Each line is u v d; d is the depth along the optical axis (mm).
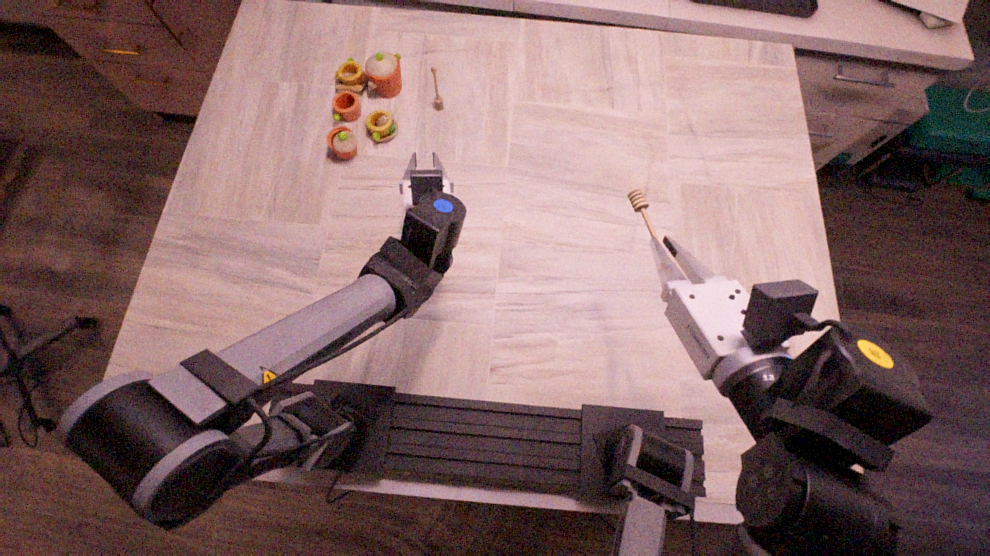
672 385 740
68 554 1423
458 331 761
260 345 335
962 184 1953
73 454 1521
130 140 1933
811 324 302
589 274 800
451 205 501
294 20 977
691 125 909
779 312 315
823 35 1024
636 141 893
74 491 1483
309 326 373
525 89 929
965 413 1630
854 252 1833
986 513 1520
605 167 872
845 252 1832
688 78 948
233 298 771
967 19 1455
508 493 685
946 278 1805
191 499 278
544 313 775
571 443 670
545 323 769
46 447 1525
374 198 839
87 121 1961
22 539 1432
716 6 1045
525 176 862
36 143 1919
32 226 1792
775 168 880
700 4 1045
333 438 496
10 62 2061
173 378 284
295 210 828
